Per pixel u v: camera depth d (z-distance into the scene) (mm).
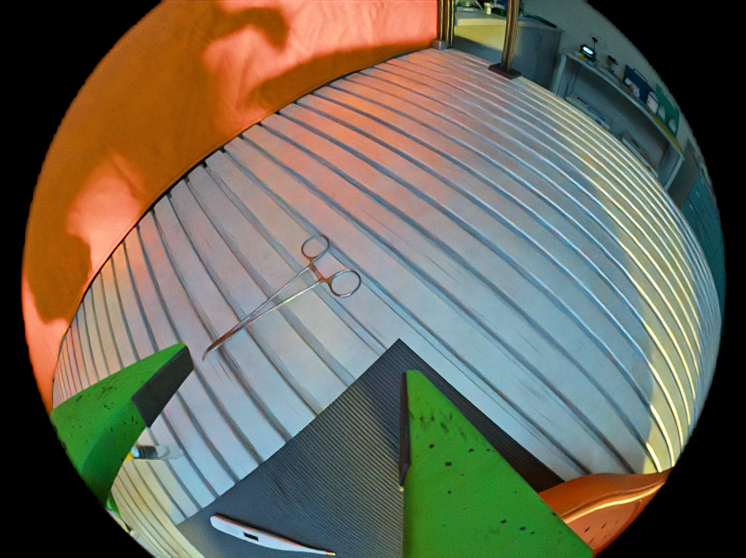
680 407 158
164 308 283
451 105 397
